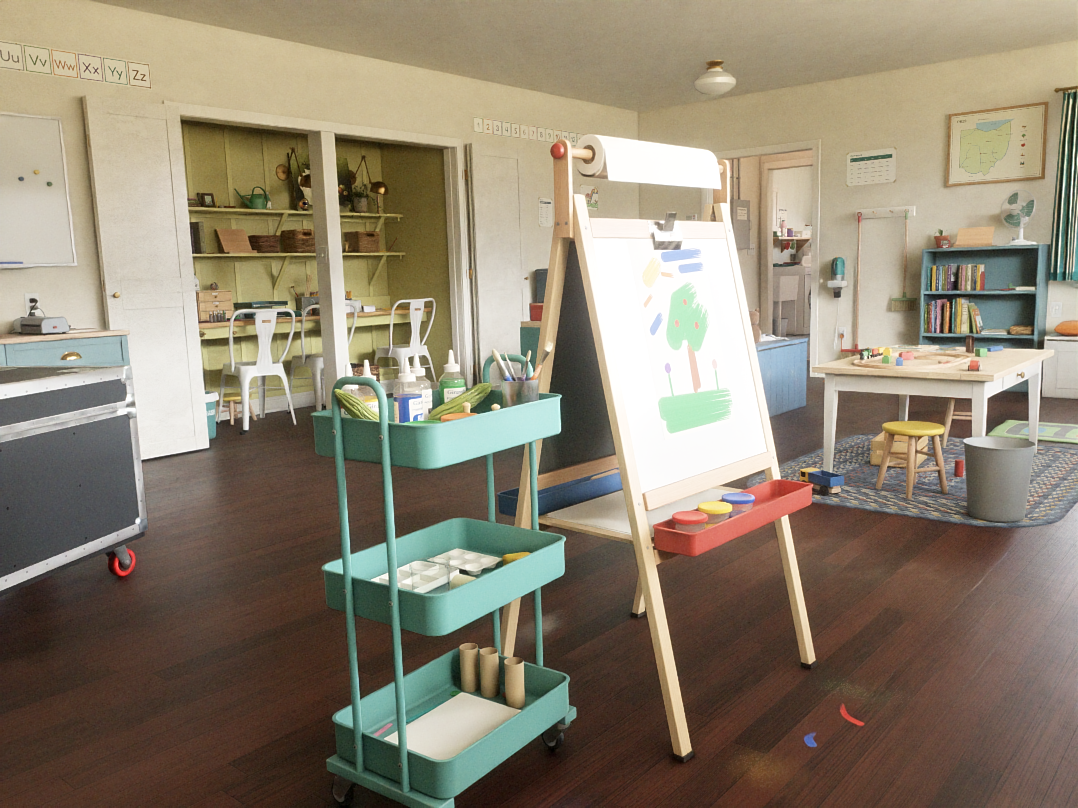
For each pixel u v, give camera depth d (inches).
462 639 101.52
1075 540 129.73
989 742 76.52
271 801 71.20
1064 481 163.08
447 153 284.61
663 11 217.84
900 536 134.19
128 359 188.68
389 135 261.39
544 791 71.38
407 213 301.82
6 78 184.50
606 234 77.41
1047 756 74.10
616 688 88.50
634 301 79.13
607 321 75.79
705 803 69.12
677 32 237.80
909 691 85.99
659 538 75.46
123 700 89.26
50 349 176.98
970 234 278.66
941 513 144.85
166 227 208.90
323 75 243.25
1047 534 132.92
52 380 110.75
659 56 264.26
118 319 201.71
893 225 299.98
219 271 263.99
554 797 70.53
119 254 201.14
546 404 70.01
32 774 76.24
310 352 290.51
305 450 215.84
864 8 220.73
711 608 108.36
